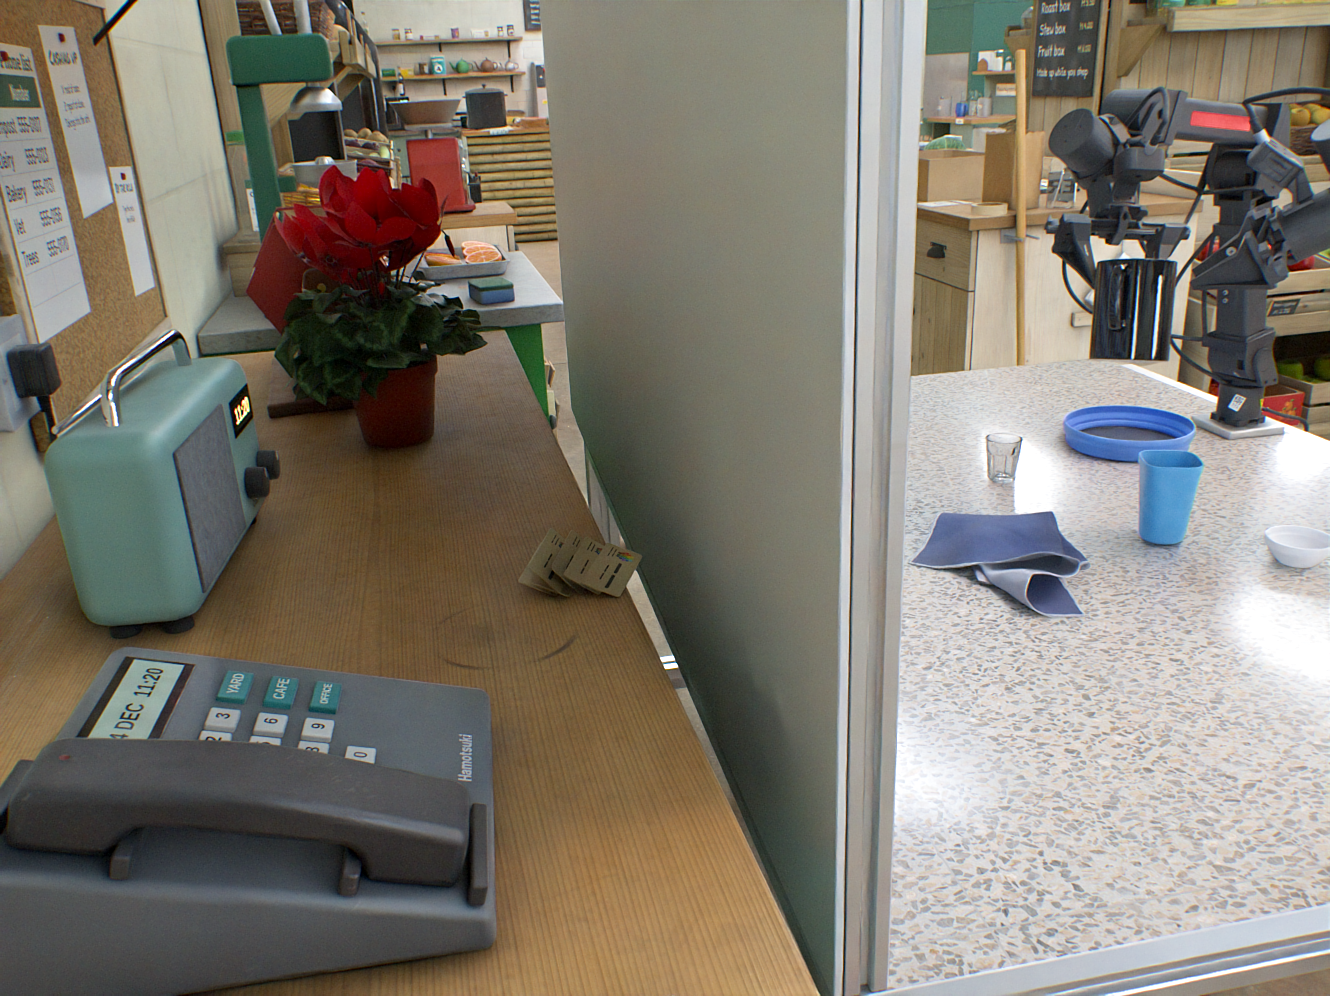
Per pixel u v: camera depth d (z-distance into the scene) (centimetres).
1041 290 322.5
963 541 127.3
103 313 126.9
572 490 105.8
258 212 193.9
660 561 114.9
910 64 49.1
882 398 55.2
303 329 113.5
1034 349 328.7
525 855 56.1
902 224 51.6
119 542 76.8
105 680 58.5
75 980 46.3
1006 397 187.8
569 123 149.3
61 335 111.2
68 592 88.9
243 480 93.8
